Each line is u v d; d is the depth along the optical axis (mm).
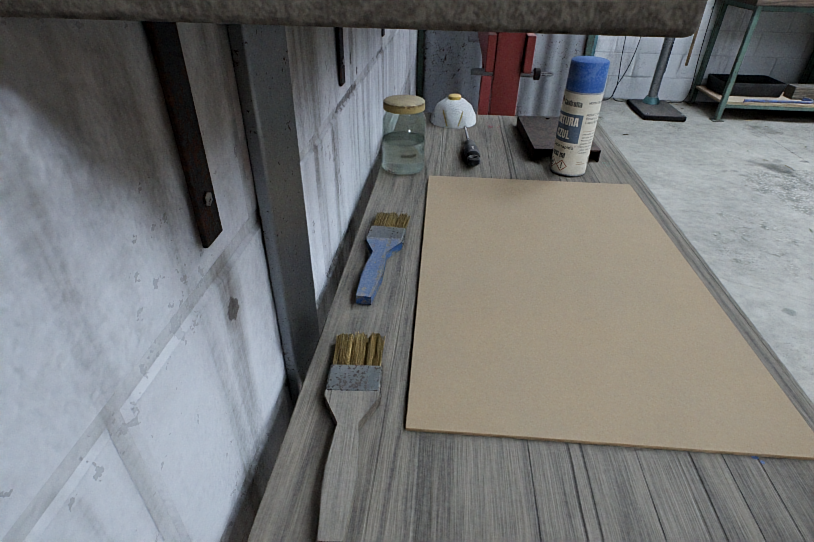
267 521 359
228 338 369
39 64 185
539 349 511
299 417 438
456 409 443
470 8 129
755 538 355
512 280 614
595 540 352
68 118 200
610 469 399
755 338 536
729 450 412
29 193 184
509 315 557
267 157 385
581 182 871
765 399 459
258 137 371
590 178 897
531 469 398
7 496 183
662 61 4097
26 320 186
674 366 493
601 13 127
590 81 806
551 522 362
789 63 4302
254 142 373
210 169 325
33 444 193
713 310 570
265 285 441
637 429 428
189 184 289
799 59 4278
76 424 216
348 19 134
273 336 471
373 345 500
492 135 1089
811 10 3553
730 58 4324
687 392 465
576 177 900
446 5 129
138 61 242
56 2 138
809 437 424
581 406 448
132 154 243
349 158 787
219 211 342
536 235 710
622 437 421
